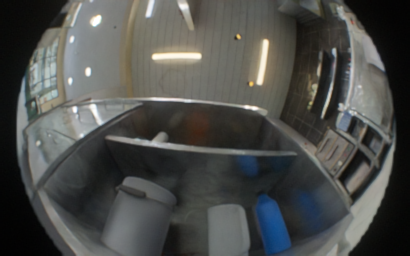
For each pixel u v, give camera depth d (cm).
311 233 11.5
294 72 193.1
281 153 31.5
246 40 176.7
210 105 58.2
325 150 81.1
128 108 45.3
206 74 224.2
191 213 51.4
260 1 106.7
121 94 197.8
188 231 40.9
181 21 155.1
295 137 168.9
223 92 245.2
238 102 256.7
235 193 43.1
